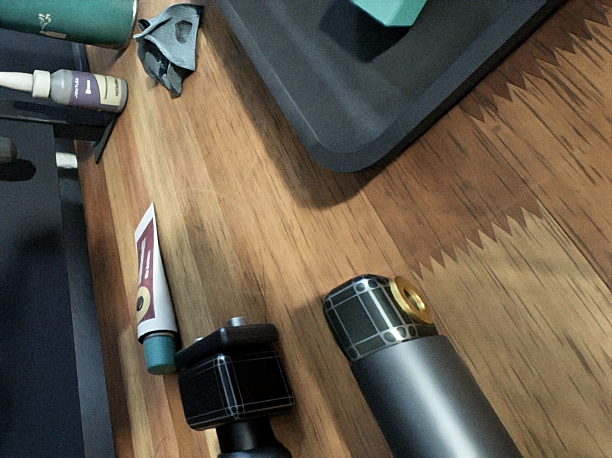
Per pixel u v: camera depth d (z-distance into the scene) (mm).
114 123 437
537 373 113
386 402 112
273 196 211
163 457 304
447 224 136
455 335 132
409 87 147
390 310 118
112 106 407
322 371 178
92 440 443
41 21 378
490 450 98
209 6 277
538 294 114
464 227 131
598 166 104
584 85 107
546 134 114
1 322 306
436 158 140
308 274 187
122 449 376
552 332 110
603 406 100
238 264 234
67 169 655
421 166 144
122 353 387
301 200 193
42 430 276
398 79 151
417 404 107
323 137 155
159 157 336
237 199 238
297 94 169
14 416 275
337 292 130
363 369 119
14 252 340
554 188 112
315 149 154
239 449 182
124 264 394
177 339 294
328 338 176
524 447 114
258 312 217
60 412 285
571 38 110
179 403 287
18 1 361
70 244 571
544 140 114
